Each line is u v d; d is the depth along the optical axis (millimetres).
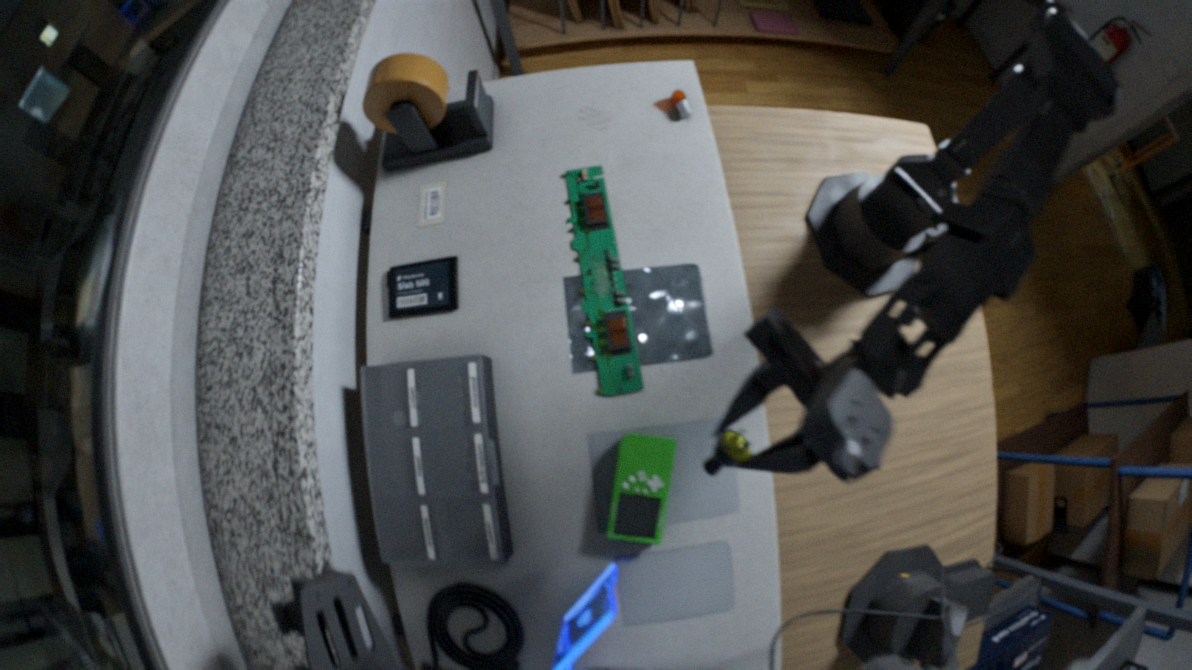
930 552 488
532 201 521
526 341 490
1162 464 466
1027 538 854
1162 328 1128
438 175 530
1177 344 703
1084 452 875
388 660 192
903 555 490
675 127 542
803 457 291
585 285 499
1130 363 983
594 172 527
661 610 433
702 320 494
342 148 481
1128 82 713
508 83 558
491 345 489
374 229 517
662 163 531
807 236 585
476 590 430
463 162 533
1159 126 1152
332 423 430
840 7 1389
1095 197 1451
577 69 562
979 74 1563
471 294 500
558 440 470
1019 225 200
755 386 301
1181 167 1041
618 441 470
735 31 1370
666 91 554
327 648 167
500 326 493
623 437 453
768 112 625
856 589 483
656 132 540
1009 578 1108
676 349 488
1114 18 597
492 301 498
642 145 536
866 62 1527
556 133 540
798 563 502
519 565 443
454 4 930
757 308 565
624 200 521
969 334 558
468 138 516
